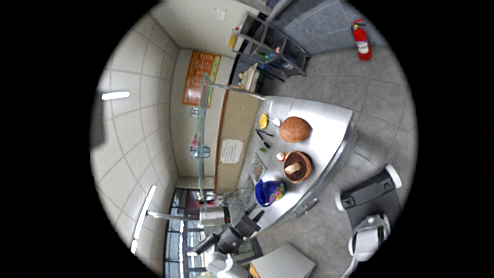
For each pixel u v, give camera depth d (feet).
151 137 4.038
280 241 3.603
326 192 2.464
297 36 2.291
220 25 2.350
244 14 1.683
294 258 1.959
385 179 0.634
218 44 4.189
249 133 2.489
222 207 2.905
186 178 9.555
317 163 0.797
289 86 4.913
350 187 1.721
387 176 0.611
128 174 1.811
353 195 1.295
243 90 1.908
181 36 2.694
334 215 1.865
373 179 0.969
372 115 1.291
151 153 4.068
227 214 2.664
